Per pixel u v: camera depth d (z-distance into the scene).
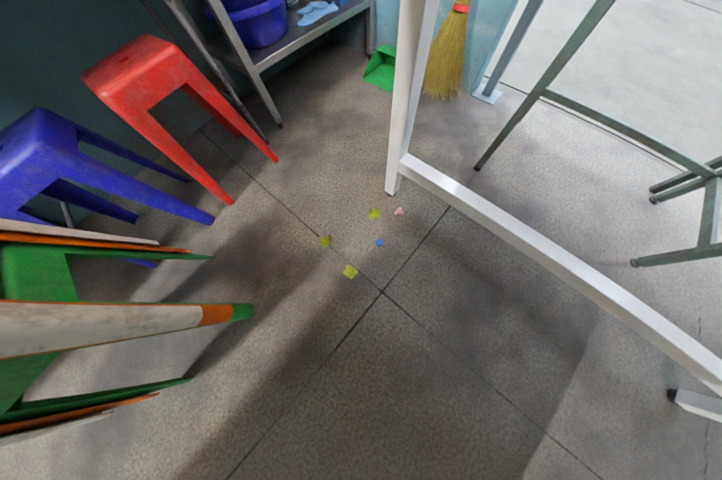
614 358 0.513
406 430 0.496
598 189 0.710
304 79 1.083
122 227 0.800
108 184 0.470
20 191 0.362
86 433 0.526
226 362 0.584
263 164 0.865
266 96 0.783
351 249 0.690
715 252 0.411
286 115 0.977
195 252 0.729
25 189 0.366
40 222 0.415
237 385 0.559
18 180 0.351
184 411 0.540
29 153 0.342
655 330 0.349
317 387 0.546
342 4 0.818
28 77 0.506
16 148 0.345
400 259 0.665
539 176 0.747
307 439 0.502
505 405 0.498
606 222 0.660
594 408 0.476
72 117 0.637
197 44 0.515
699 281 0.561
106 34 0.584
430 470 0.461
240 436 0.512
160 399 0.555
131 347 0.616
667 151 0.552
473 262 0.644
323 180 0.808
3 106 0.497
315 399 0.535
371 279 0.647
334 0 0.811
